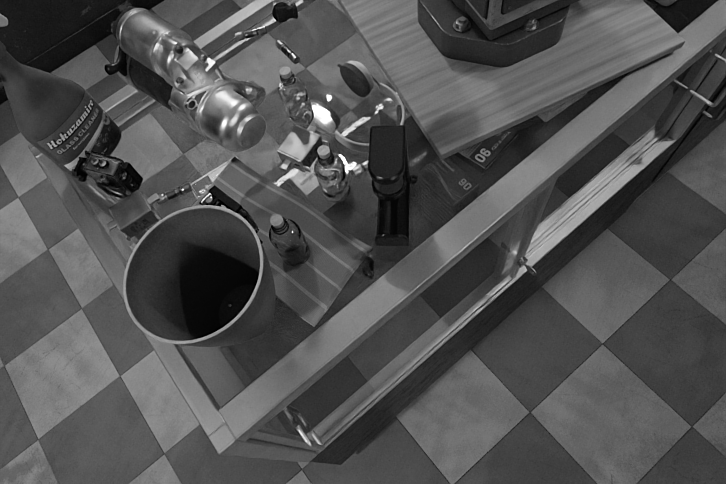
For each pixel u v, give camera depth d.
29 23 2.075
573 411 1.440
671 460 1.362
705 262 1.567
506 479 1.390
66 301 1.779
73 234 1.891
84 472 1.533
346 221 1.242
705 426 1.385
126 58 0.759
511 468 1.400
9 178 2.038
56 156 0.724
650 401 1.427
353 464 1.452
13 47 2.098
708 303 1.516
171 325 0.564
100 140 0.764
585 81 0.726
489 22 0.683
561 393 1.463
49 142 0.700
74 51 2.259
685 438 1.379
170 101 0.728
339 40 2.128
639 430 1.401
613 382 1.458
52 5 2.084
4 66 0.618
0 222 1.954
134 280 0.535
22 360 1.708
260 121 0.718
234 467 1.488
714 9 0.780
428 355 1.077
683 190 1.672
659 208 1.656
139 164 1.987
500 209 0.686
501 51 0.726
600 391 1.453
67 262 1.844
